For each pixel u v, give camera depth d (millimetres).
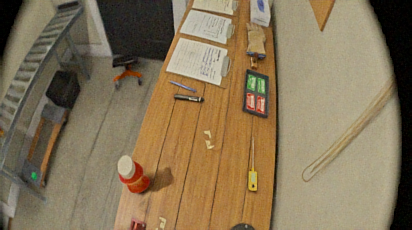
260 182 717
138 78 1907
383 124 192
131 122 1798
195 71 904
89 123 1795
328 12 391
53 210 1440
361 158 253
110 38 1924
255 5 1051
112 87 1959
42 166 1471
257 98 852
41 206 1438
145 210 674
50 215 1417
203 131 793
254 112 813
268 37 1033
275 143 778
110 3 1540
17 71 1165
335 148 328
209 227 657
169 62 926
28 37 1286
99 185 1565
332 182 351
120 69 2055
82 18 1705
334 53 383
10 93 1055
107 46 2008
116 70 2051
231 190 707
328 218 336
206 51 957
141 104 1872
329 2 372
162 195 697
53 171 1588
